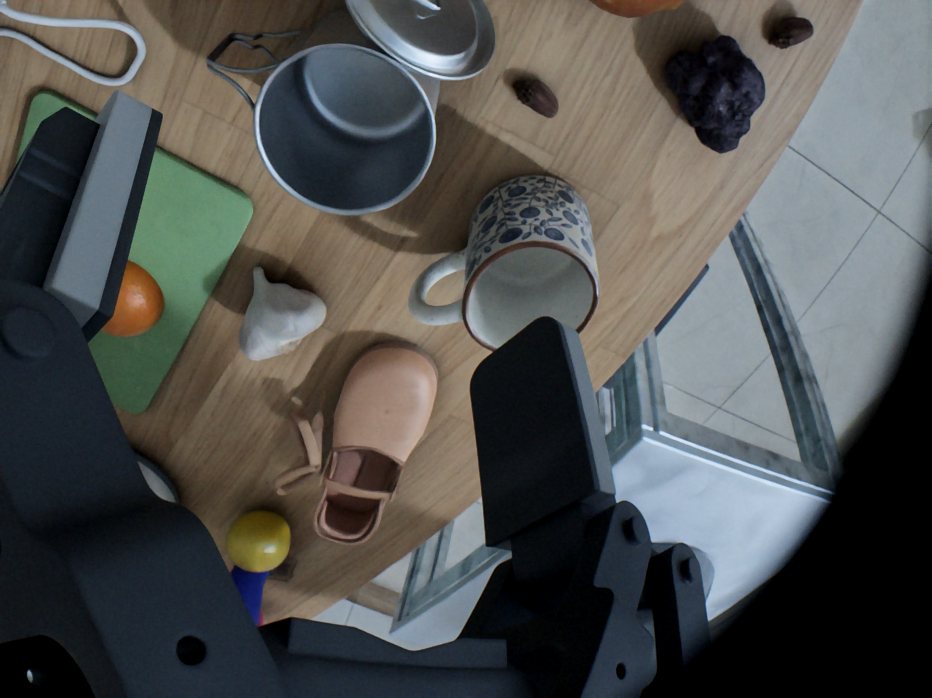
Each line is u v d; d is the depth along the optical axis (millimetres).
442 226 467
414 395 482
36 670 56
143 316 570
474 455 512
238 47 493
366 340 523
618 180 400
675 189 382
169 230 558
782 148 336
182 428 643
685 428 473
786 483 398
